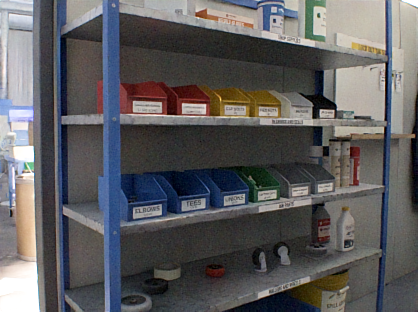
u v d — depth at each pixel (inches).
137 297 57.50
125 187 59.65
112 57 46.31
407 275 122.51
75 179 62.75
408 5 118.82
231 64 79.78
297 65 86.24
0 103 471.63
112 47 46.25
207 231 78.36
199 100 55.62
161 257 72.56
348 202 104.77
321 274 71.01
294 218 92.89
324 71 96.52
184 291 62.02
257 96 69.62
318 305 79.71
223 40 61.59
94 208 58.48
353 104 102.43
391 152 115.88
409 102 120.70
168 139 72.17
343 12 99.81
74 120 55.31
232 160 81.19
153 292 60.53
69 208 58.41
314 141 95.09
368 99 106.22
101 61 64.24
